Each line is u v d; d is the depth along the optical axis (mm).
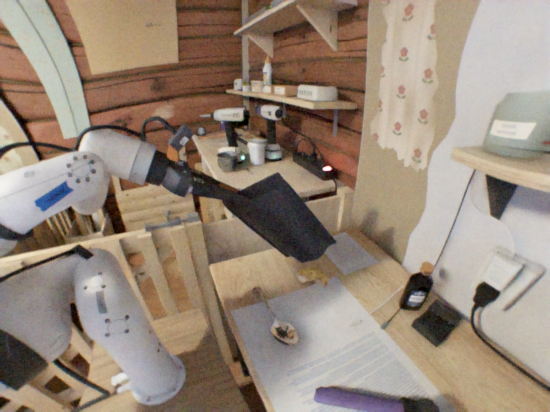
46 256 549
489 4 371
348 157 962
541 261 369
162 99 1679
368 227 852
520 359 427
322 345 486
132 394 410
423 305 555
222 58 1661
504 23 358
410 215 664
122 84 1455
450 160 507
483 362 410
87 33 1225
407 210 672
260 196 511
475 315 487
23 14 1123
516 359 432
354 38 739
